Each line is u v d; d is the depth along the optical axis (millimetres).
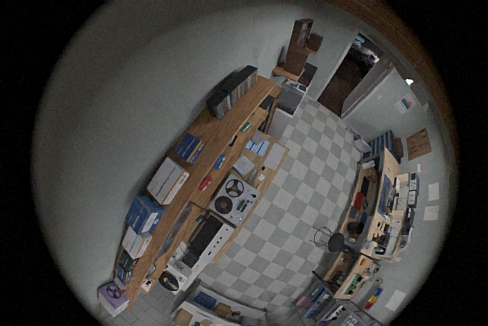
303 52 821
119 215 387
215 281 1647
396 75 699
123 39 108
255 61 745
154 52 218
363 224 1461
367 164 1856
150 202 444
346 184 2112
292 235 1894
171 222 487
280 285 1619
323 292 1135
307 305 1307
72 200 135
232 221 1122
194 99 528
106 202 299
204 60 411
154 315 620
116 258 386
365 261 890
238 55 559
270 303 1487
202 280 1640
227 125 609
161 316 680
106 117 204
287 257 1785
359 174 1970
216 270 1716
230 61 547
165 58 266
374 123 1808
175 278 859
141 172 455
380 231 1021
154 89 314
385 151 1356
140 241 388
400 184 1156
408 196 784
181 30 225
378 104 1425
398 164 1297
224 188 1202
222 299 1407
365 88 1565
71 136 108
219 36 362
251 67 592
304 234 1891
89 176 203
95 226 243
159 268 668
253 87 681
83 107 117
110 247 337
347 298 751
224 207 1145
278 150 1429
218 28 322
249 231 1923
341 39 992
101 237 276
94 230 236
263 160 1398
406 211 719
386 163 1299
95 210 244
